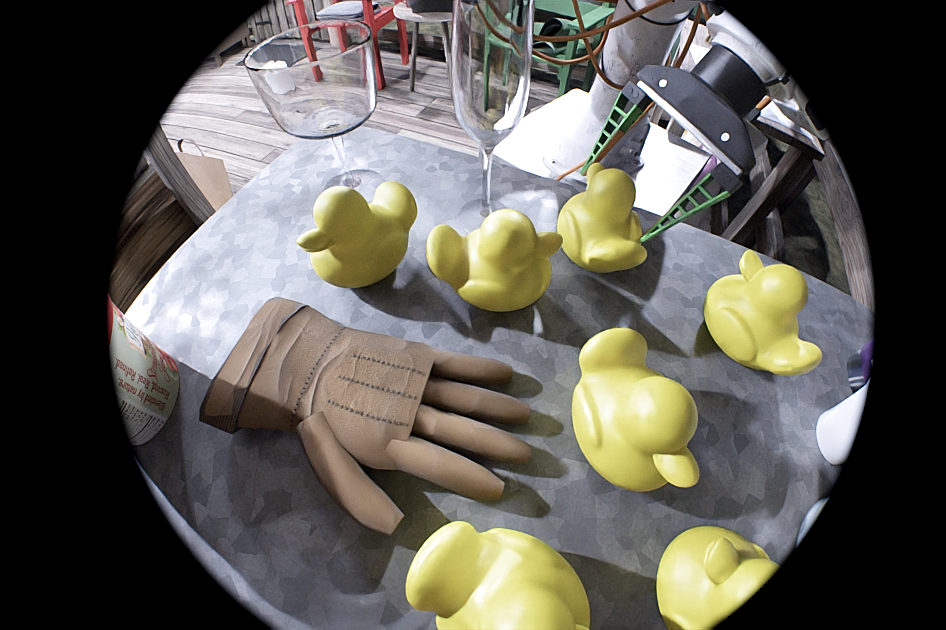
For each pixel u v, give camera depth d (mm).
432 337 289
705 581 162
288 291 306
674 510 226
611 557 211
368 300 305
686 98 235
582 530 219
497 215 243
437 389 242
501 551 174
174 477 216
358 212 254
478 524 219
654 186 624
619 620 190
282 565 197
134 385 198
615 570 206
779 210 988
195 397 250
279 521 211
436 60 2424
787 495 229
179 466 221
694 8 1120
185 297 298
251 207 361
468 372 254
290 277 314
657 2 313
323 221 247
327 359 249
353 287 290
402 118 1967
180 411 243
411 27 2855
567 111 749
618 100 279
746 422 261
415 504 224
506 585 153
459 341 288
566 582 167
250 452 233
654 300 319
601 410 214
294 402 230
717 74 208
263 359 237
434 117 1981
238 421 221
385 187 295
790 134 639
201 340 276
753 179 1162
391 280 317
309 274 317
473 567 167
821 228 1709
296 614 182
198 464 224
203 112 2054
